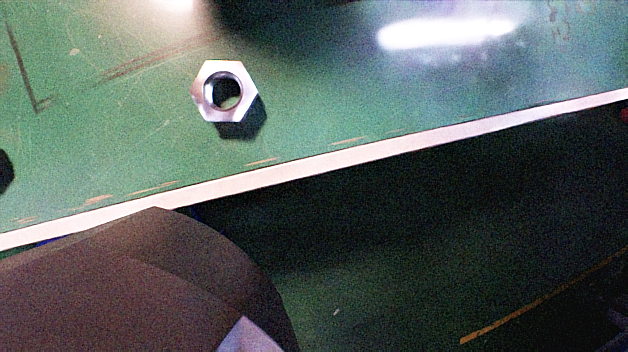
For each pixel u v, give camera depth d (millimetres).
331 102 152
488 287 1256
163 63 132
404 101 160
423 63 158
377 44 151
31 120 122
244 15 135
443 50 159
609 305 1464
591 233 1377
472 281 1224
